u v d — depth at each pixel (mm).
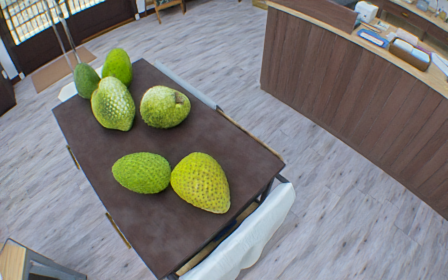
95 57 2762
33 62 2605
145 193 693
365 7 1490
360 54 1426
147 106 808
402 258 1358
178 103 831
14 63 2356
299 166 1838
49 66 2698
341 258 1394
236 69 2590
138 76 1132
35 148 1867
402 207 1605
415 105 1311
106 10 3056
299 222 1558
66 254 1333
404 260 1348
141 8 3397
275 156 856
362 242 1455
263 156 855
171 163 827
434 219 1521
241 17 3470
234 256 684
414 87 1257
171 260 625
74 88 1338
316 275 1334
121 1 3141
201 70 2568
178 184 678
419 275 1264
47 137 1952
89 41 3071
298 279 1322
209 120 955
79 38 2961
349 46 1450
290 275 1339
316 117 2039
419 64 1173
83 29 2966
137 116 963
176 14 3539
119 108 838
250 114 2168
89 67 927
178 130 920
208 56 2745
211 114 976
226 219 709
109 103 820
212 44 2923
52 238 1388
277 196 779
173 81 1106
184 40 2988
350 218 1568
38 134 1972
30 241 1344
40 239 1368
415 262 1328
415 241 1426
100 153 843
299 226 1540
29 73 2632
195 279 605
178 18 3436
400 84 1322
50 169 1740
